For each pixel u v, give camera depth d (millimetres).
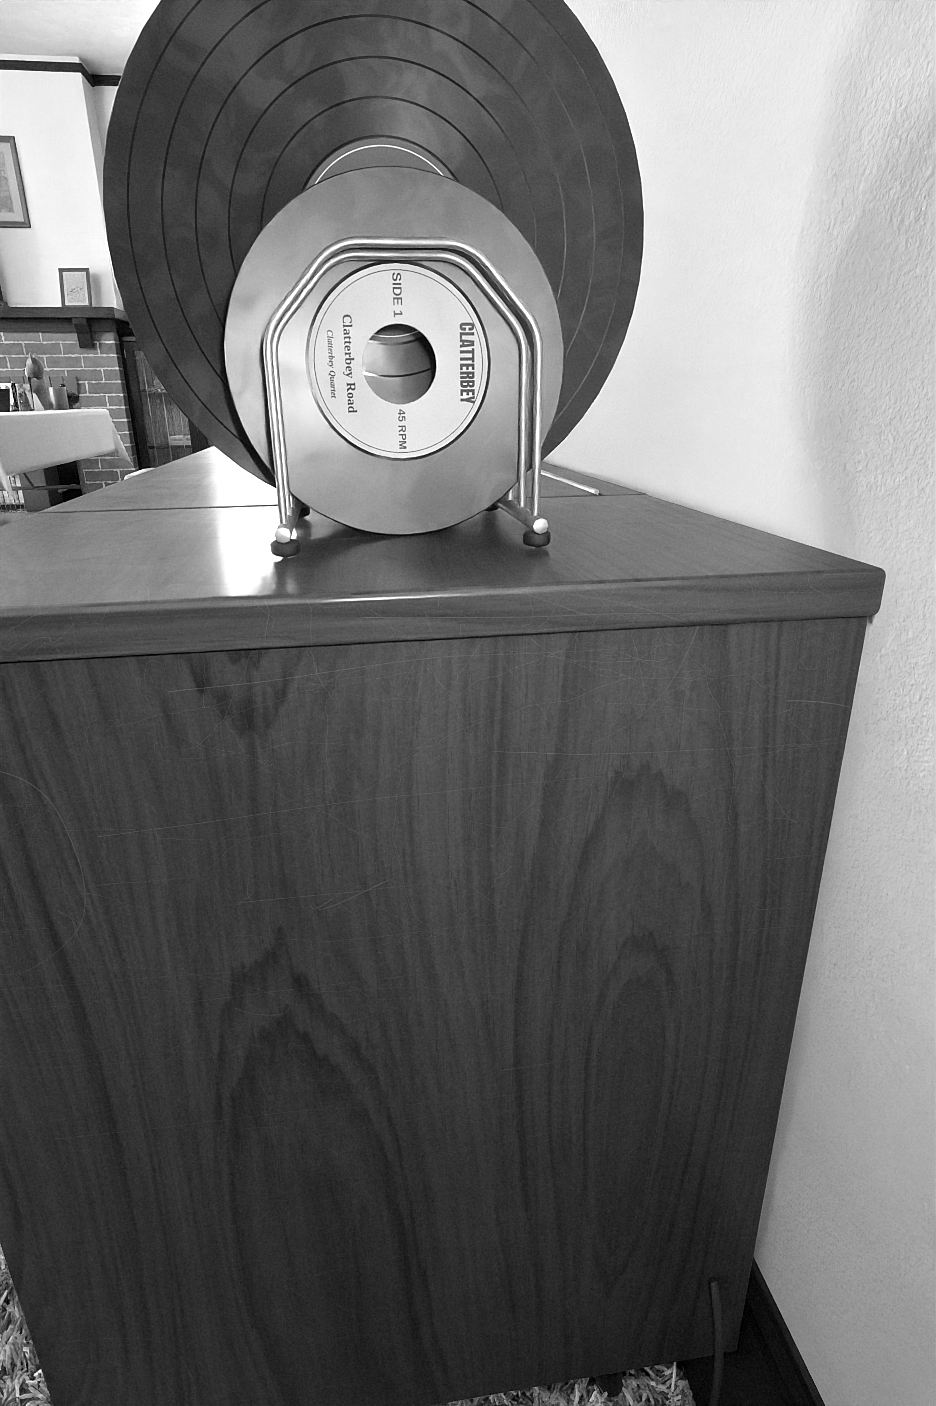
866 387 384
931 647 352
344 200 373
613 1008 415
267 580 331
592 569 344
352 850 359
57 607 296
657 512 507
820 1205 472
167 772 333
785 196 442
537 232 447
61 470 5233
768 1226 539
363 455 415
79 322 4650
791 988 428
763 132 460
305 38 400
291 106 409
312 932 371
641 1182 467
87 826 336
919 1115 379
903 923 382
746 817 383
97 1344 450
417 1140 429
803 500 443
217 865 352
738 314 501
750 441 497
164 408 5056
